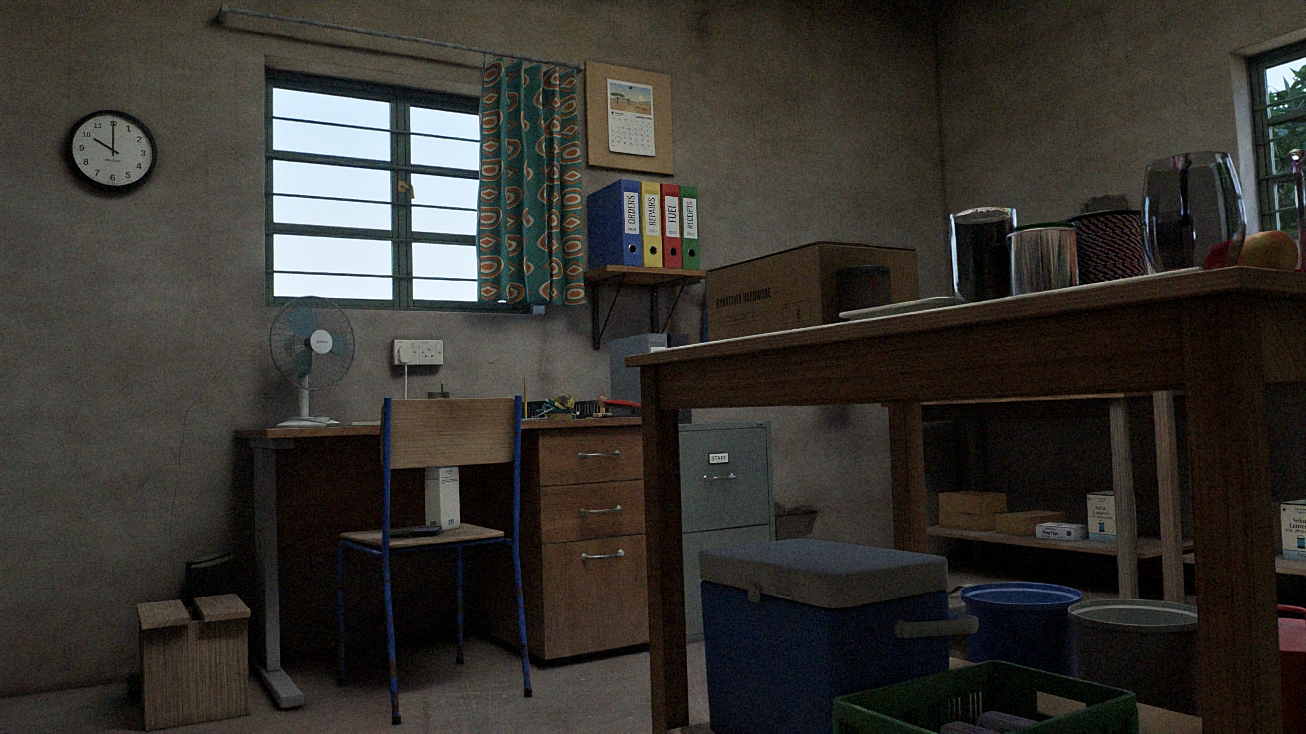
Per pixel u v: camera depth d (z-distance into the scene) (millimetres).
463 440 2579
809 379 1353
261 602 2837
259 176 3138
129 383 2905
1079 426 4133
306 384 2945
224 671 2462
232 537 3025
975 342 1099
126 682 2765
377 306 3449
